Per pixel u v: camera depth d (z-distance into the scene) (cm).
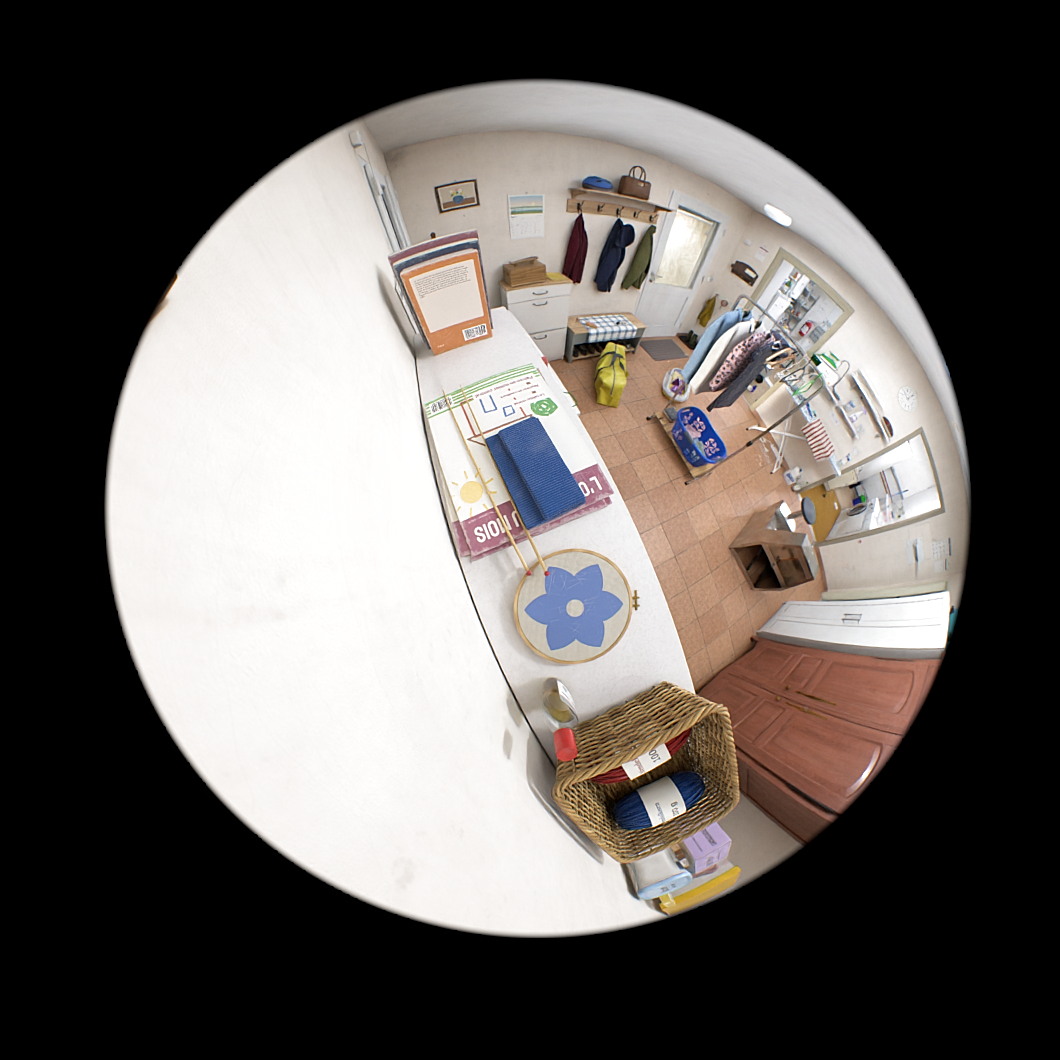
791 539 116.6
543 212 88.4
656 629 27.3
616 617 27.2
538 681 25.7
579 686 25.4
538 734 23.3
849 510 166.9
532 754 19.0
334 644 6.8
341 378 13.1
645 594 28.7
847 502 199.9
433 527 26.0
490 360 39.6
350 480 12.7
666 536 190.5
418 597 16.5
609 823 13.1
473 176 46.5
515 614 27.3
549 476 29.5
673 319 236.3
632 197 65.0
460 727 11.8
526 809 9.7
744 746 57.9
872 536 87.4
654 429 219.5
